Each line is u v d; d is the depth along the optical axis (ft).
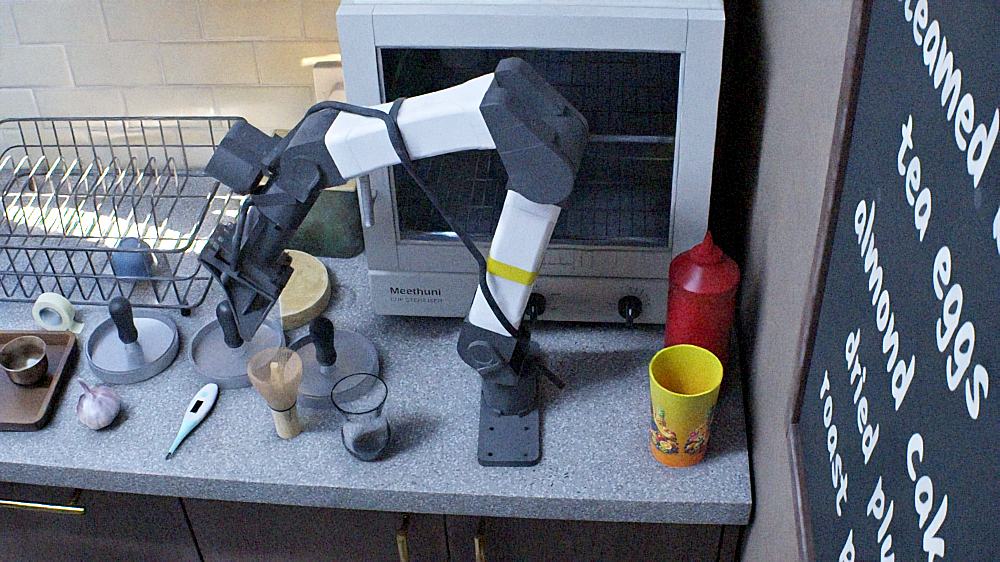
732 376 4.720
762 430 4.192
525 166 3.711
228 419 4.611
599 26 4.041
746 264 4.857
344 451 4.469
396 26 4.103
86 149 5.930
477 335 4.287
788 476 3.560
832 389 2.543
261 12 5.345
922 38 1.840
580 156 3.801
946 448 1.653
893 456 1.968
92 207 5.756
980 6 1.529
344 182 3.966
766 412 4.110
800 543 2.699
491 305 4.131
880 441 2.070
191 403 4.625
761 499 4.129
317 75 5.499
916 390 1.839
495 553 4.735
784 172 3.860
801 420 2.928
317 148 3.898
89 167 5.458
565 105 3.844
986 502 1.455
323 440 4.515
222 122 5.760
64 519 4.875
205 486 4.409
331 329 4.615
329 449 4.479
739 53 5.262
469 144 3.779
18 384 4.755
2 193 5.346
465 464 4.405
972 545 1.500
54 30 5.475
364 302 5.137
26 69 5.631
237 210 5.691
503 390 4.451
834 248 2.576
